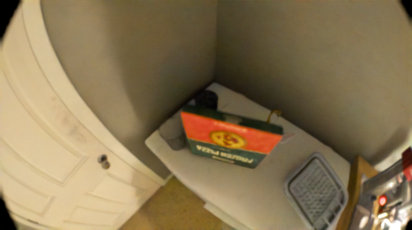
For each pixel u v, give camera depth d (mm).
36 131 198
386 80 239
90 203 533
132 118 620
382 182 244
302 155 616
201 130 445
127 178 781
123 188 786
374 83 312
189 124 439
